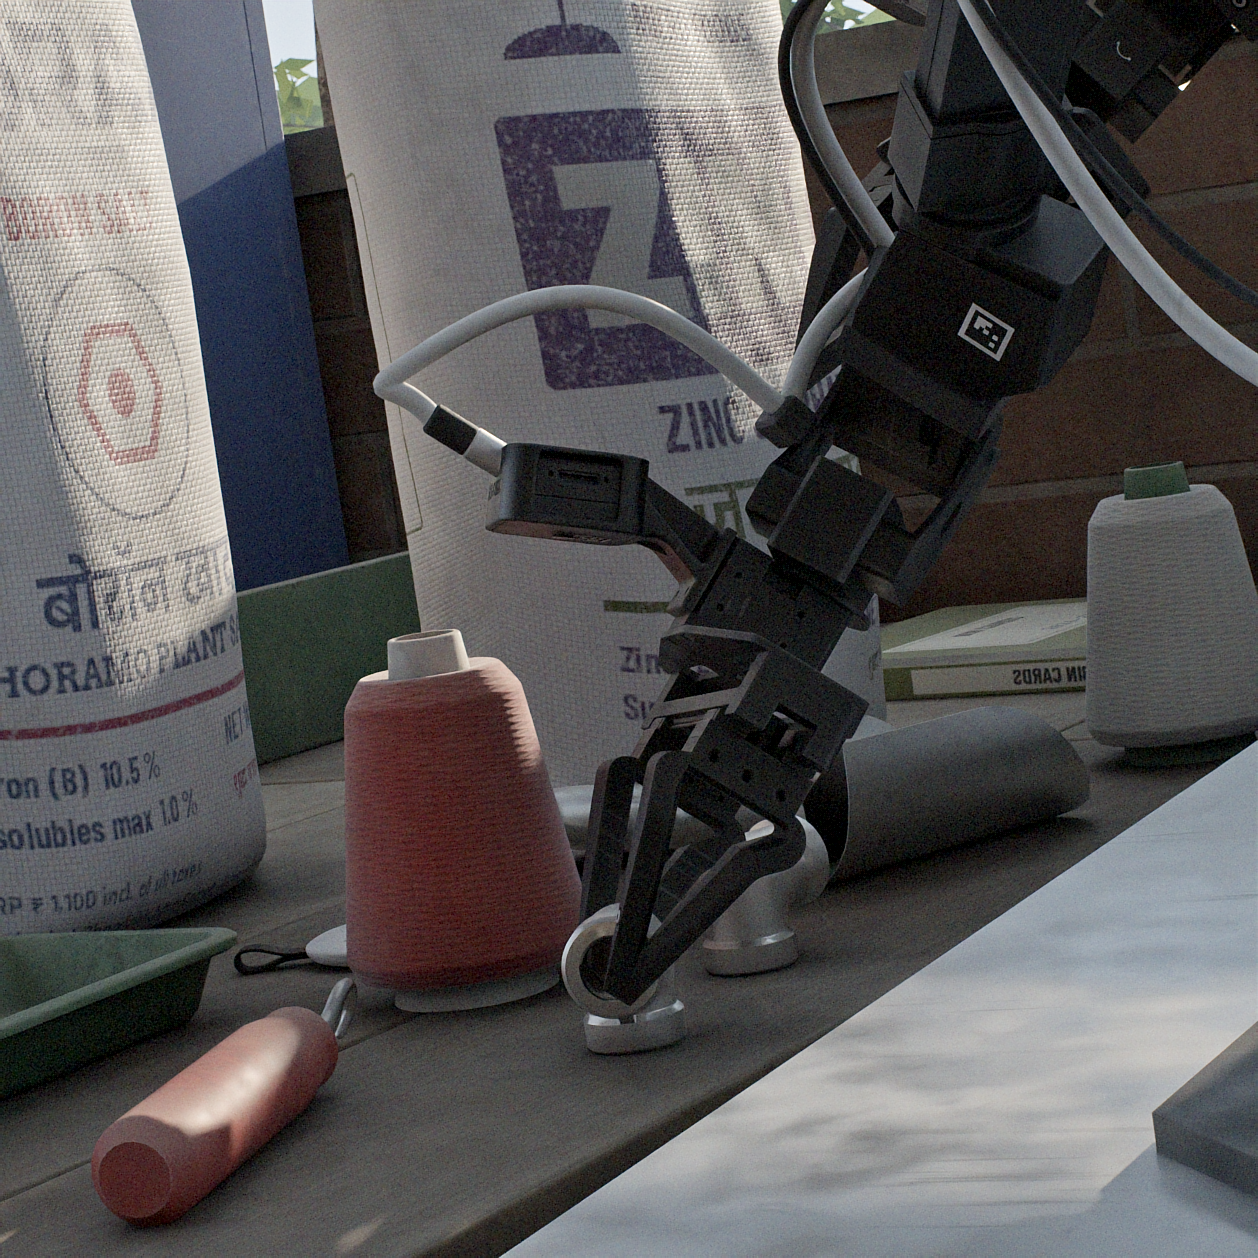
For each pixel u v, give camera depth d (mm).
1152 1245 681
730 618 1086
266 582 2368
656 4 1457
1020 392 1056
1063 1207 717
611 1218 759
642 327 1425
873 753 1297
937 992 939
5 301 1354
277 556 2380
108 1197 952
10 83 1381
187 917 1472
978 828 1349
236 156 2373
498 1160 975
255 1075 1016
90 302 1402
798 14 1024
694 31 1487
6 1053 1144
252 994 1277
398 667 1199
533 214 1408
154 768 1409
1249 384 2094
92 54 1438
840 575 1071
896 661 1861
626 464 1073
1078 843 1337
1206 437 2114
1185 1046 838
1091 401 2152
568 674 1432
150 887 1403
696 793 1130
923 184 1015
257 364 2376
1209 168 2085
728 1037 1089
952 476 1101
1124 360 2135
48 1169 1045
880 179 1360
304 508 2409
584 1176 961
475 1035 1147
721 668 1104
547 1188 946
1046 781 1360
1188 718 1471
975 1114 803
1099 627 1496
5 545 1349
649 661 1430
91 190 1418
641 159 1433
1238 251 2084
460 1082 1081
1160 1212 703
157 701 1413
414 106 1410
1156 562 1475
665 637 1107
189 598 1441
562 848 1203
